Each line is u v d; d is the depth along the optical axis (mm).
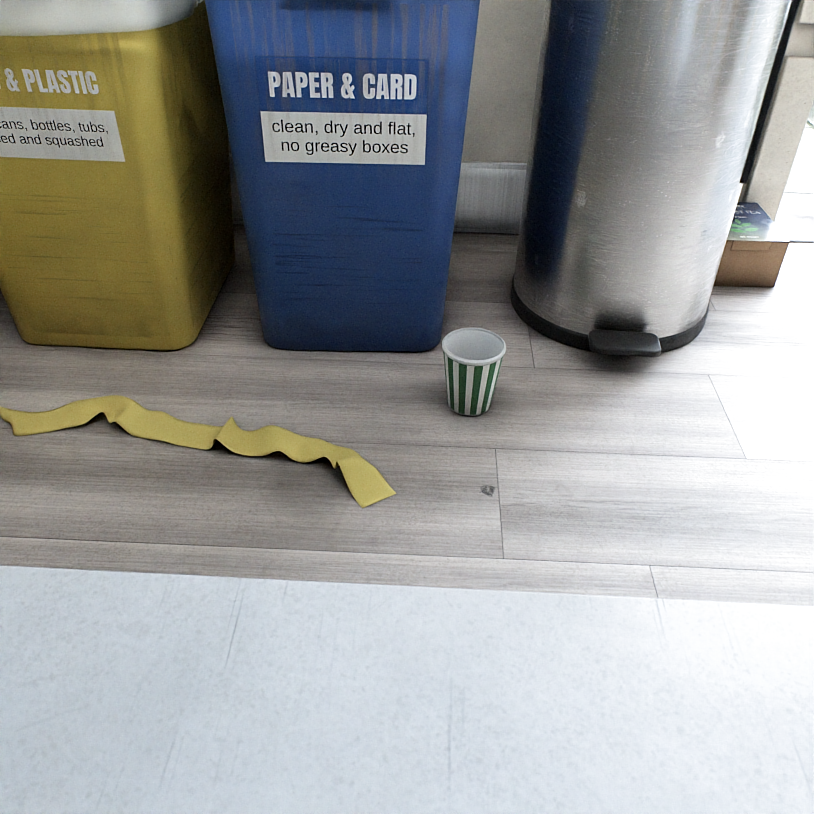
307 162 947
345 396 1047
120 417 974
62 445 959
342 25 849
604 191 1003
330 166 951
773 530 867
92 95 891
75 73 877
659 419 1019
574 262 1078
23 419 985
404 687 444
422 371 1095
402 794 396
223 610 484
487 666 456
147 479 915
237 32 855
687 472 940
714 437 992
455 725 426
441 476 927
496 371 980
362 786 399
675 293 1083
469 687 445
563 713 433
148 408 1020
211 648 462
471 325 1193
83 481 910
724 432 1001
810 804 396
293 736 420
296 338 1114
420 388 1064
